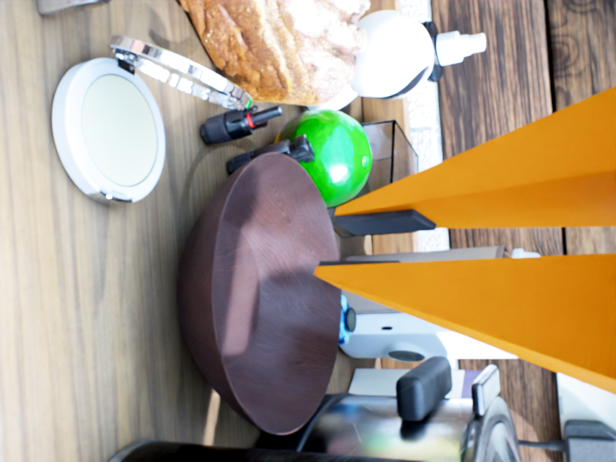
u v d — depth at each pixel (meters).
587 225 0.141
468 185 0.147
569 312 0.111
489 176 0.143
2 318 0.283
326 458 0.305
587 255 0.113
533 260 0.122
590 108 0.127
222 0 0.398
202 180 0.431
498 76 0.688
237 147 0.475
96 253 0.337
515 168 0.137
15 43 0.300
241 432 0.452
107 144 0.334
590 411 0.647
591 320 0.107
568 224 0.144
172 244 0.396
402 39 0.520
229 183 0.372
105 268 0.343
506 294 0.124
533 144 0.136
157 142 0.371
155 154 0.369
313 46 0.408
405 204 0.164
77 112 0.316
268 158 0.416
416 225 0.170
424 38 0.532
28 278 0.297
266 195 0.459
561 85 0.663
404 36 0.521
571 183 0.126
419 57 0.527
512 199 0.141
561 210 0.138
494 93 0.690
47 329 0.305
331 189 0.491
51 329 0.307
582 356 0.105
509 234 0.687
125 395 0.349
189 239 0.381
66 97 0.313
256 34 0.409
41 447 0.297
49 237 0.310
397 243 0.714
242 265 0.465
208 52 0.439
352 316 0.556
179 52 0.418
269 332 0.479
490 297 0.127
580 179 0.123
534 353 0.116
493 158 0.144
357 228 0.188
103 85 0.335
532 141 0.137
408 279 0.150
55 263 0.312
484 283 0.130
